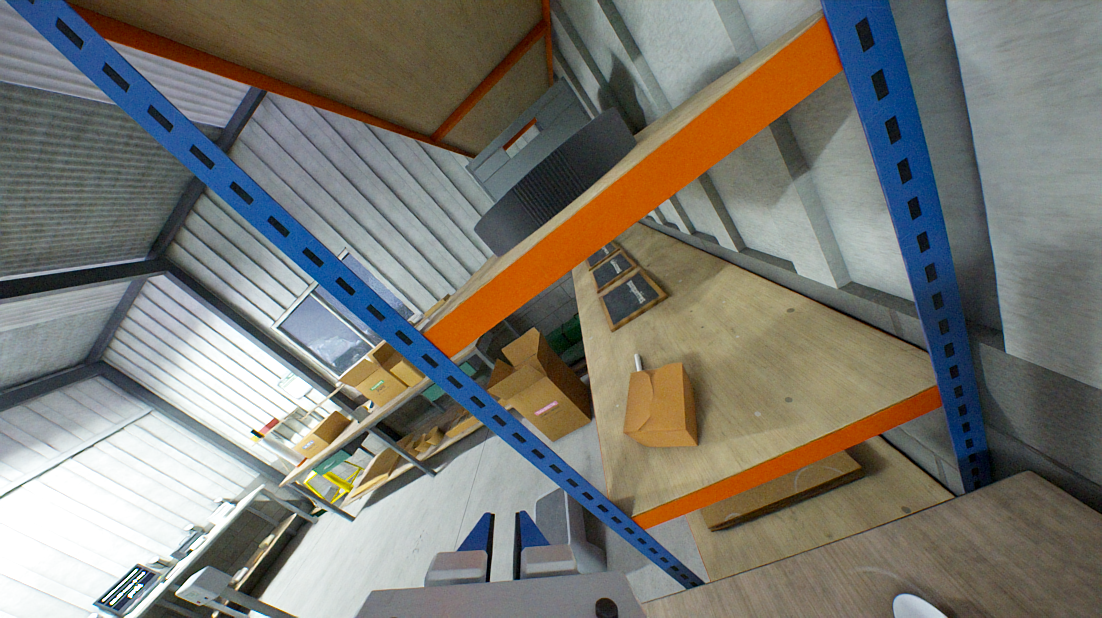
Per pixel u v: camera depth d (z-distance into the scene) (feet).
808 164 1.104
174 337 10.163
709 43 1.059
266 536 11.720
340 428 9.104
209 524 10.695
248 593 10.428
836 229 1.188
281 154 7.593
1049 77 0.439
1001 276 0.684
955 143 0.661
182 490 10.659
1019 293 0.669
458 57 2.071
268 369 10.676
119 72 0.640
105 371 10.614
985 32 0.472
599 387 2.183
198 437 11.850
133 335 10.256
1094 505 0.791
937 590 0.815
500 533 5.292
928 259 0.765
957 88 0.598
